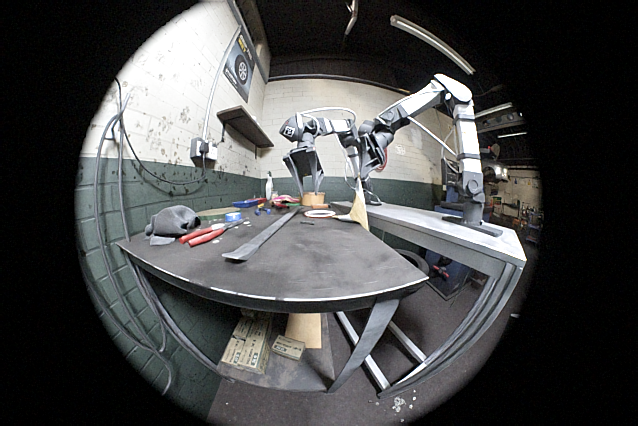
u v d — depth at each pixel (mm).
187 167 388
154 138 204
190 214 282
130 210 154
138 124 125
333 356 496
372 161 332
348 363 144
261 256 160
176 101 235
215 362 291
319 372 322
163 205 284
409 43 537
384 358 405
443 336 352
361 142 322
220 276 109
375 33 599
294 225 309
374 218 440
